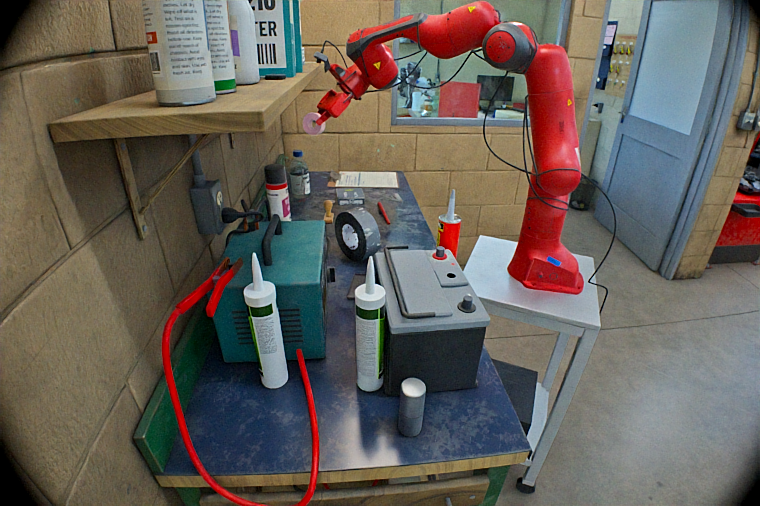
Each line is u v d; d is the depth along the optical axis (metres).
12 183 0.303
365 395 0.678
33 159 0.331
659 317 2.256
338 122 1.879
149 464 0.512
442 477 1.384
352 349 0.781
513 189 2.159
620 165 3.201
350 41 1.025
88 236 0.428
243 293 0.650
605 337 2.096
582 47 1.817
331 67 1.120
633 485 1.324
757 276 2.706
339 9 1.639
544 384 1.494
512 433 0.613
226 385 0.686
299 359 0.702
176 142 0.680
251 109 0.376
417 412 0.578
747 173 2.867
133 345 0.515
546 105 0.879
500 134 2.000
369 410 0.650
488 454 0.579
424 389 0.572
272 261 0.716
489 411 0.653
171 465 0.538
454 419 0.637
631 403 1.679
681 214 2.502
